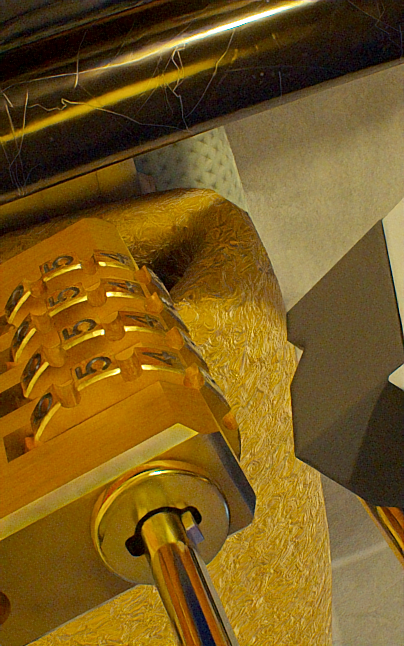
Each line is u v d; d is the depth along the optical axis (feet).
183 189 1.210
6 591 0.332
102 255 0.420
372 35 0.857
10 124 0.819
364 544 2.337
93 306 0.391
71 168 0.851
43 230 1.199
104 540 0.324
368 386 0.223
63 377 0.370
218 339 1.130
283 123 1.675
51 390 0.352
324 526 1.508
